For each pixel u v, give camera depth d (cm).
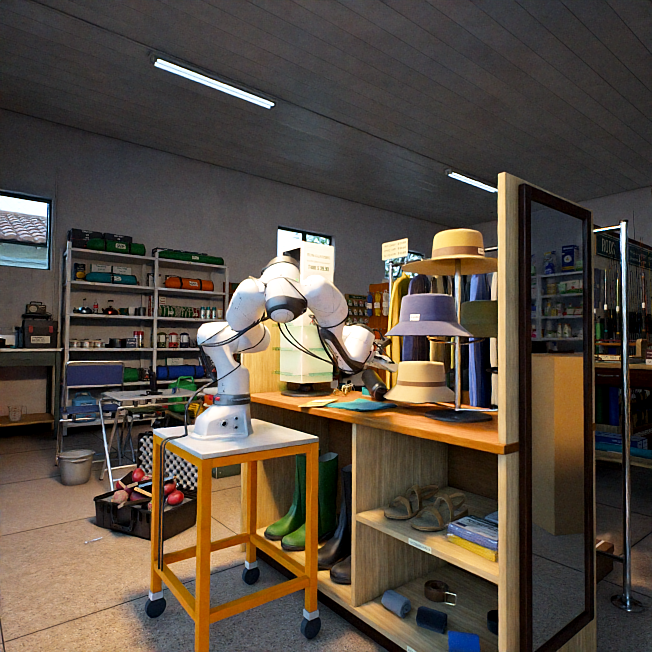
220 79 421.6
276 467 228.8
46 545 222.0
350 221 788.4
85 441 449.6
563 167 632.6
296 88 441.0
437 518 144.2
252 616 166.3
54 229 512.8
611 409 373.2
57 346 508.5
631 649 150.1
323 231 751.3
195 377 565.0
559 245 131.0
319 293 138.2
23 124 496.4
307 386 215.7
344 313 147.9
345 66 405.1
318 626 155.5
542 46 375.5
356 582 157.1
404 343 234.0
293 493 221.6
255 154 597.8
